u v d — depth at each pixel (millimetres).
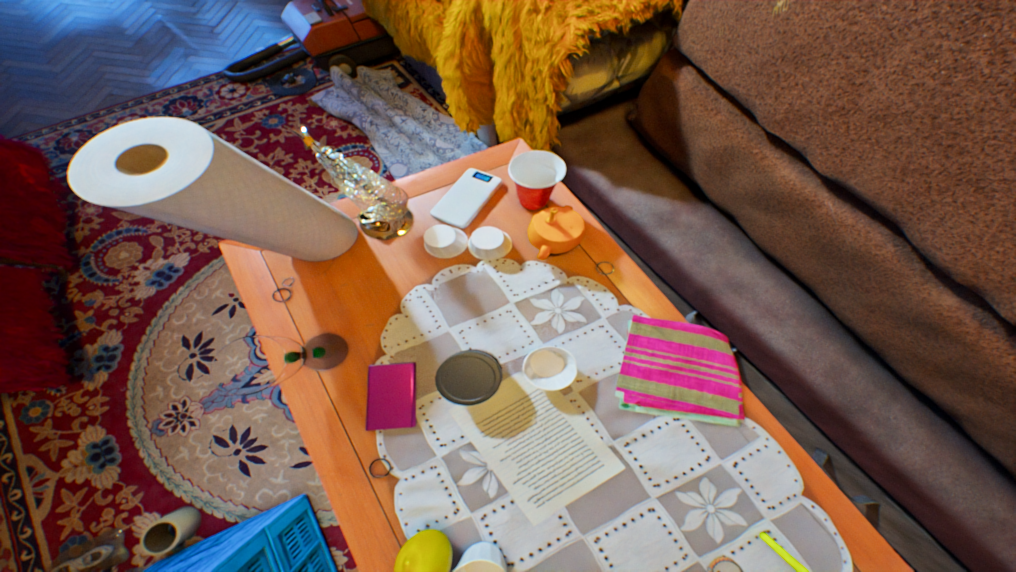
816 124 365
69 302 938
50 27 1359
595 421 382
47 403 843
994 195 287
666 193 641
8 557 731
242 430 820
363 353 413
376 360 410
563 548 340
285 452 803
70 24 1365
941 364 411
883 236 384
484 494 359
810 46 336
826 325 547
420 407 391
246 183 278
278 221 327
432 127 1120
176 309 930
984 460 479
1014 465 421
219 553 597
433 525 348
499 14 476
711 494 357
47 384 748
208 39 1331
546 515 350
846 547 340
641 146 675
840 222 408
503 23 491
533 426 380
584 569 334
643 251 675
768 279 578
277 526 661
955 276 337
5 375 706
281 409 837
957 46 261
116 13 1389
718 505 353
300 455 800
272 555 621
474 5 523
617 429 378
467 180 485
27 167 953
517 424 381
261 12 1389
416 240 468
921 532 570
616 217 671
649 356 399
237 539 630
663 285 736
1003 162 273
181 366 875
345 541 740
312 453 373
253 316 429
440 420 383
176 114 1184
